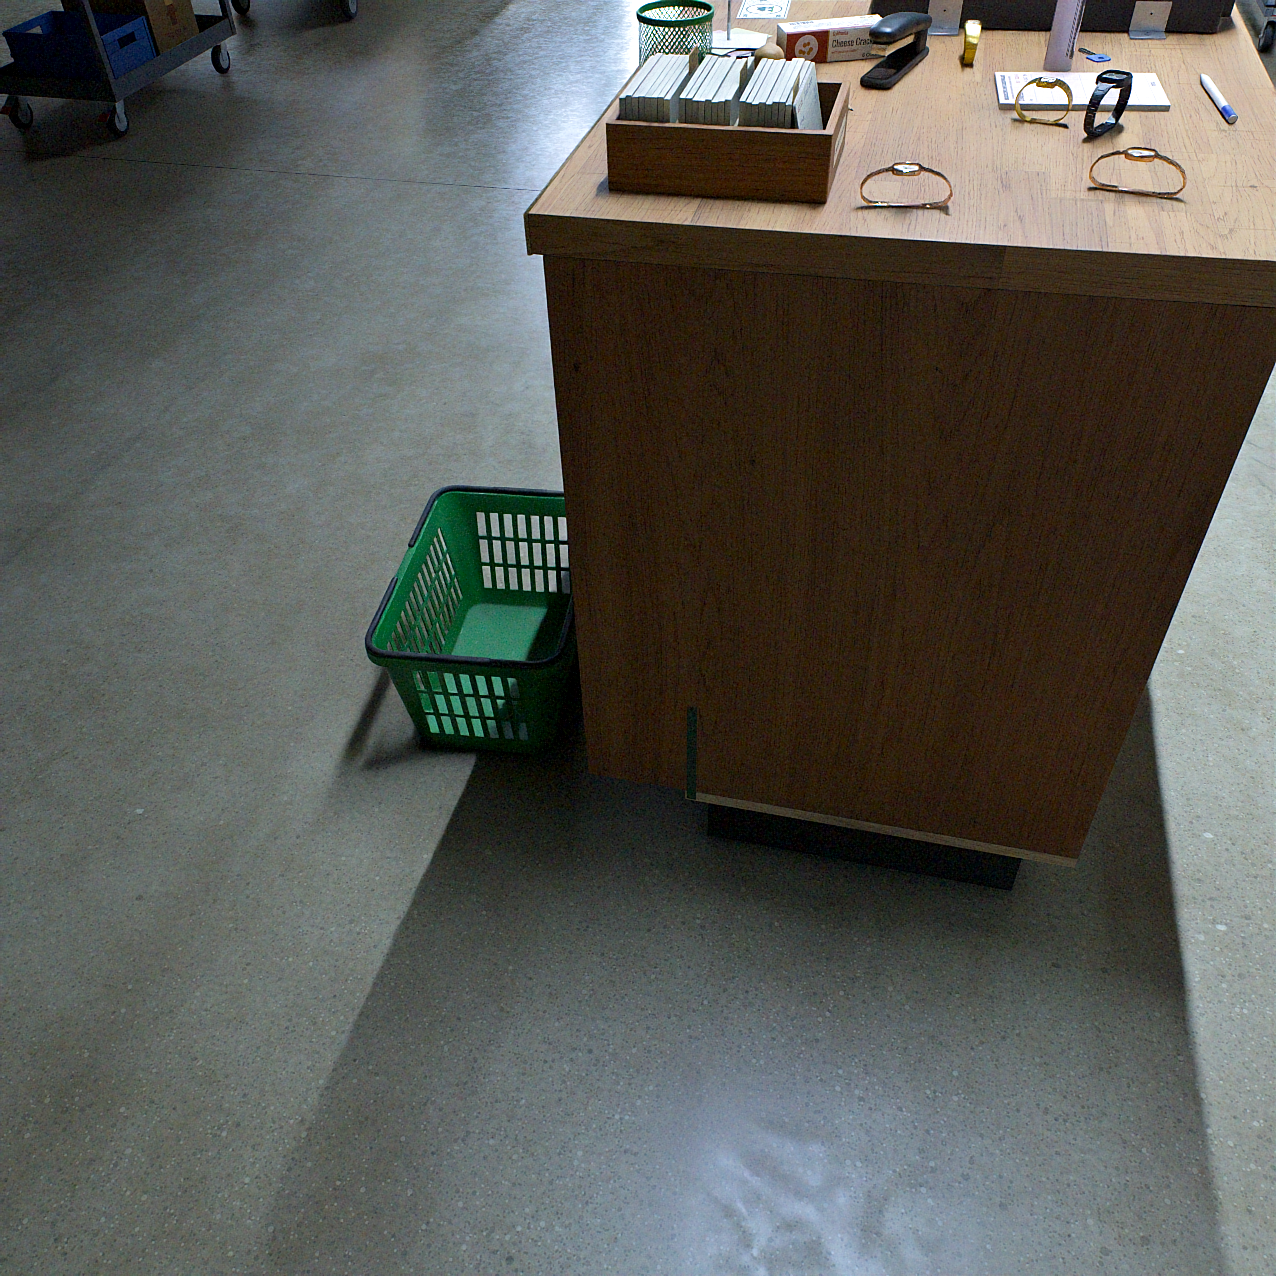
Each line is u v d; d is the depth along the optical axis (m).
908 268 0.999
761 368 1.099
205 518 2.279
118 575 2.150
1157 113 1.182
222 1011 1.470
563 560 2.142
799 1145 1.319
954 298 1.006
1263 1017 1.421
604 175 1.113
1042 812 1.417
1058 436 1.071
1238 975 1.463
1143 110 1.187
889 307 1.026
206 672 1.944
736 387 1.120
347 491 2.334
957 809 1.452
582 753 1.778
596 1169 1.306
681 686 1.426
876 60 1.351
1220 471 1.055
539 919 1.555
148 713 1.875
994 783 1.404
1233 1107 1.339
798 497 1.189
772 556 1.250
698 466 1.194
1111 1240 1.237
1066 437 1.069
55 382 2.704
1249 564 2.067
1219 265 0.936
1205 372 0.997
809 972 1.483
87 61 3.876
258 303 2.986
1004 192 1.047
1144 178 1.058
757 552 1.252
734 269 1.038
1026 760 1.364
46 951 1.546
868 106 1.234
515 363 2.710
